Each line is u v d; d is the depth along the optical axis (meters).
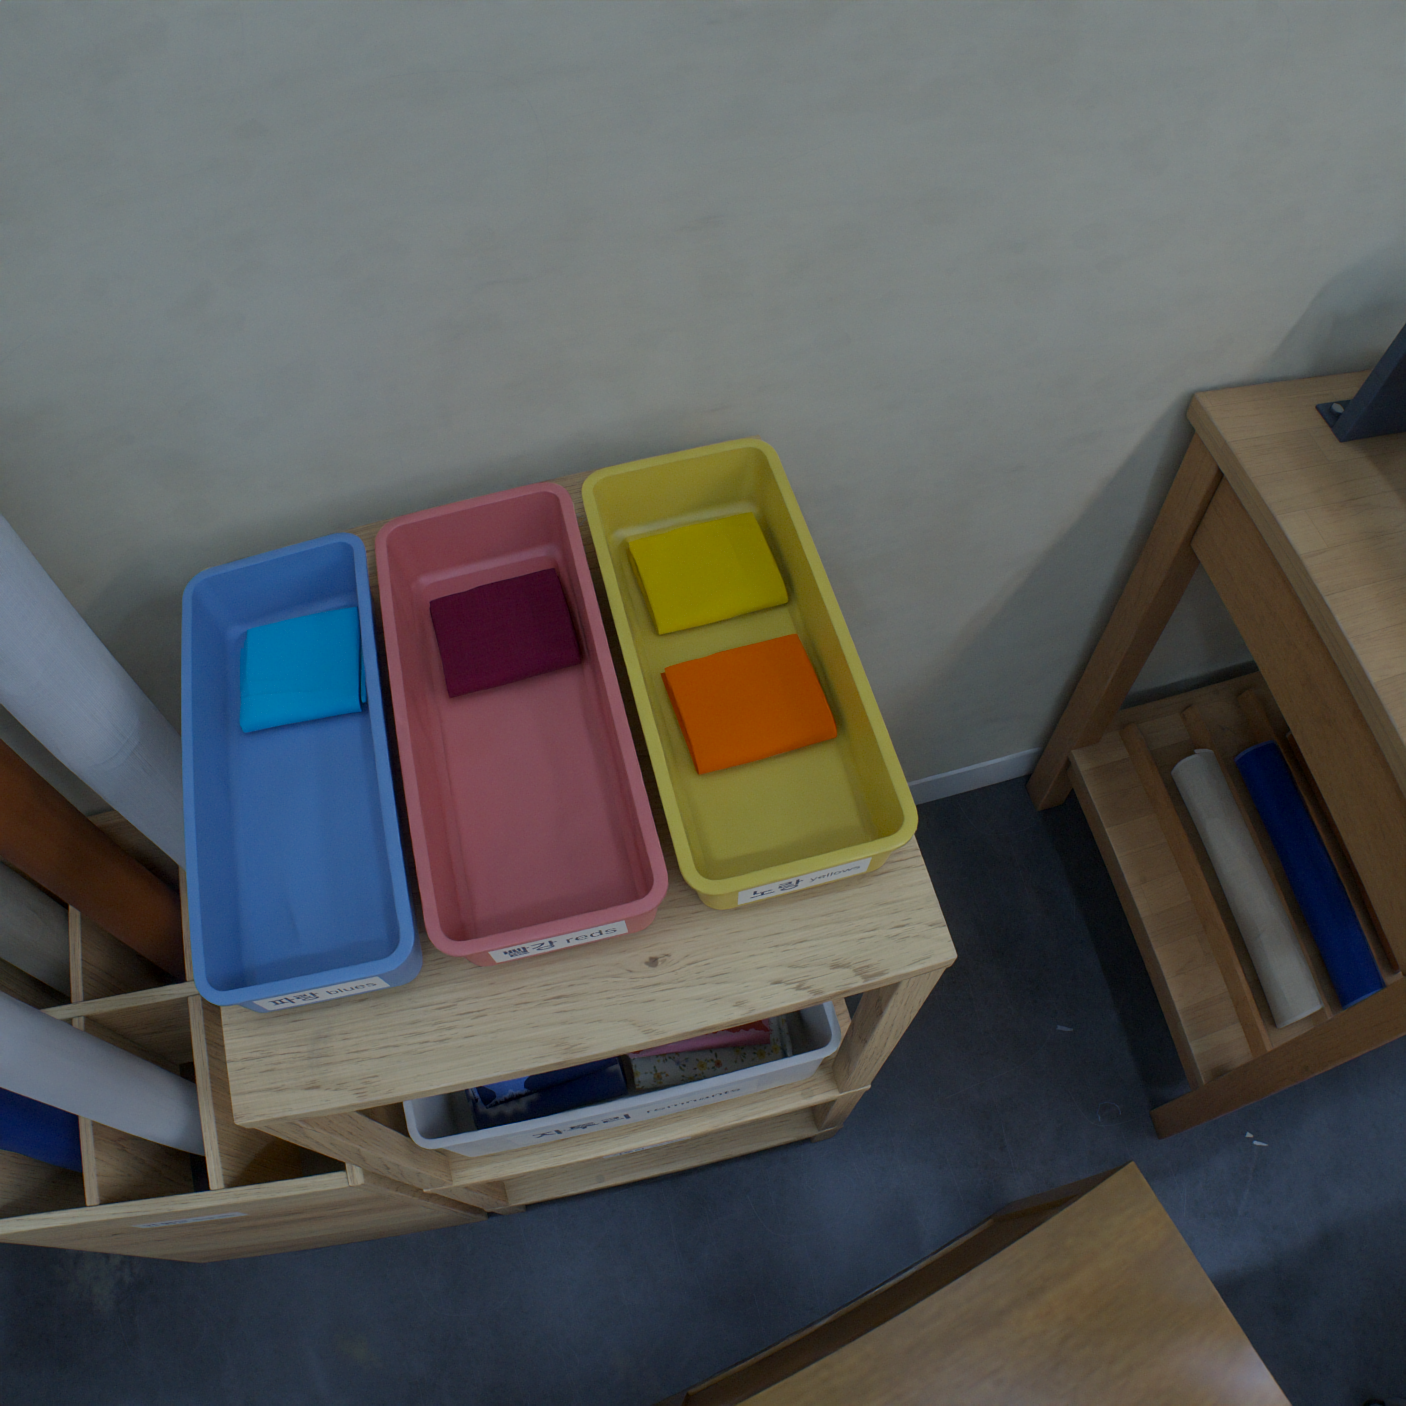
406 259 0.626
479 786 0.691
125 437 0.674
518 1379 1.209
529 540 0.771
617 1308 1.255
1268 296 0.822
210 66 0.475
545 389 0.752
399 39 0.496
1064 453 0.958
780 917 0.644
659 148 0.602
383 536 0.721
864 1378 0.812
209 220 0.557
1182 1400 0.778
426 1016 0.621
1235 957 1.227
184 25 0.451
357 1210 1.014
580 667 0.731
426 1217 1.168
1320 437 0.875
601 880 0.657
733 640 0.736
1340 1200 1.252
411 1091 0.599
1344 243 0.778
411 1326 1.244
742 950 0.635
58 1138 0.882
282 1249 1.253
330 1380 1.205
